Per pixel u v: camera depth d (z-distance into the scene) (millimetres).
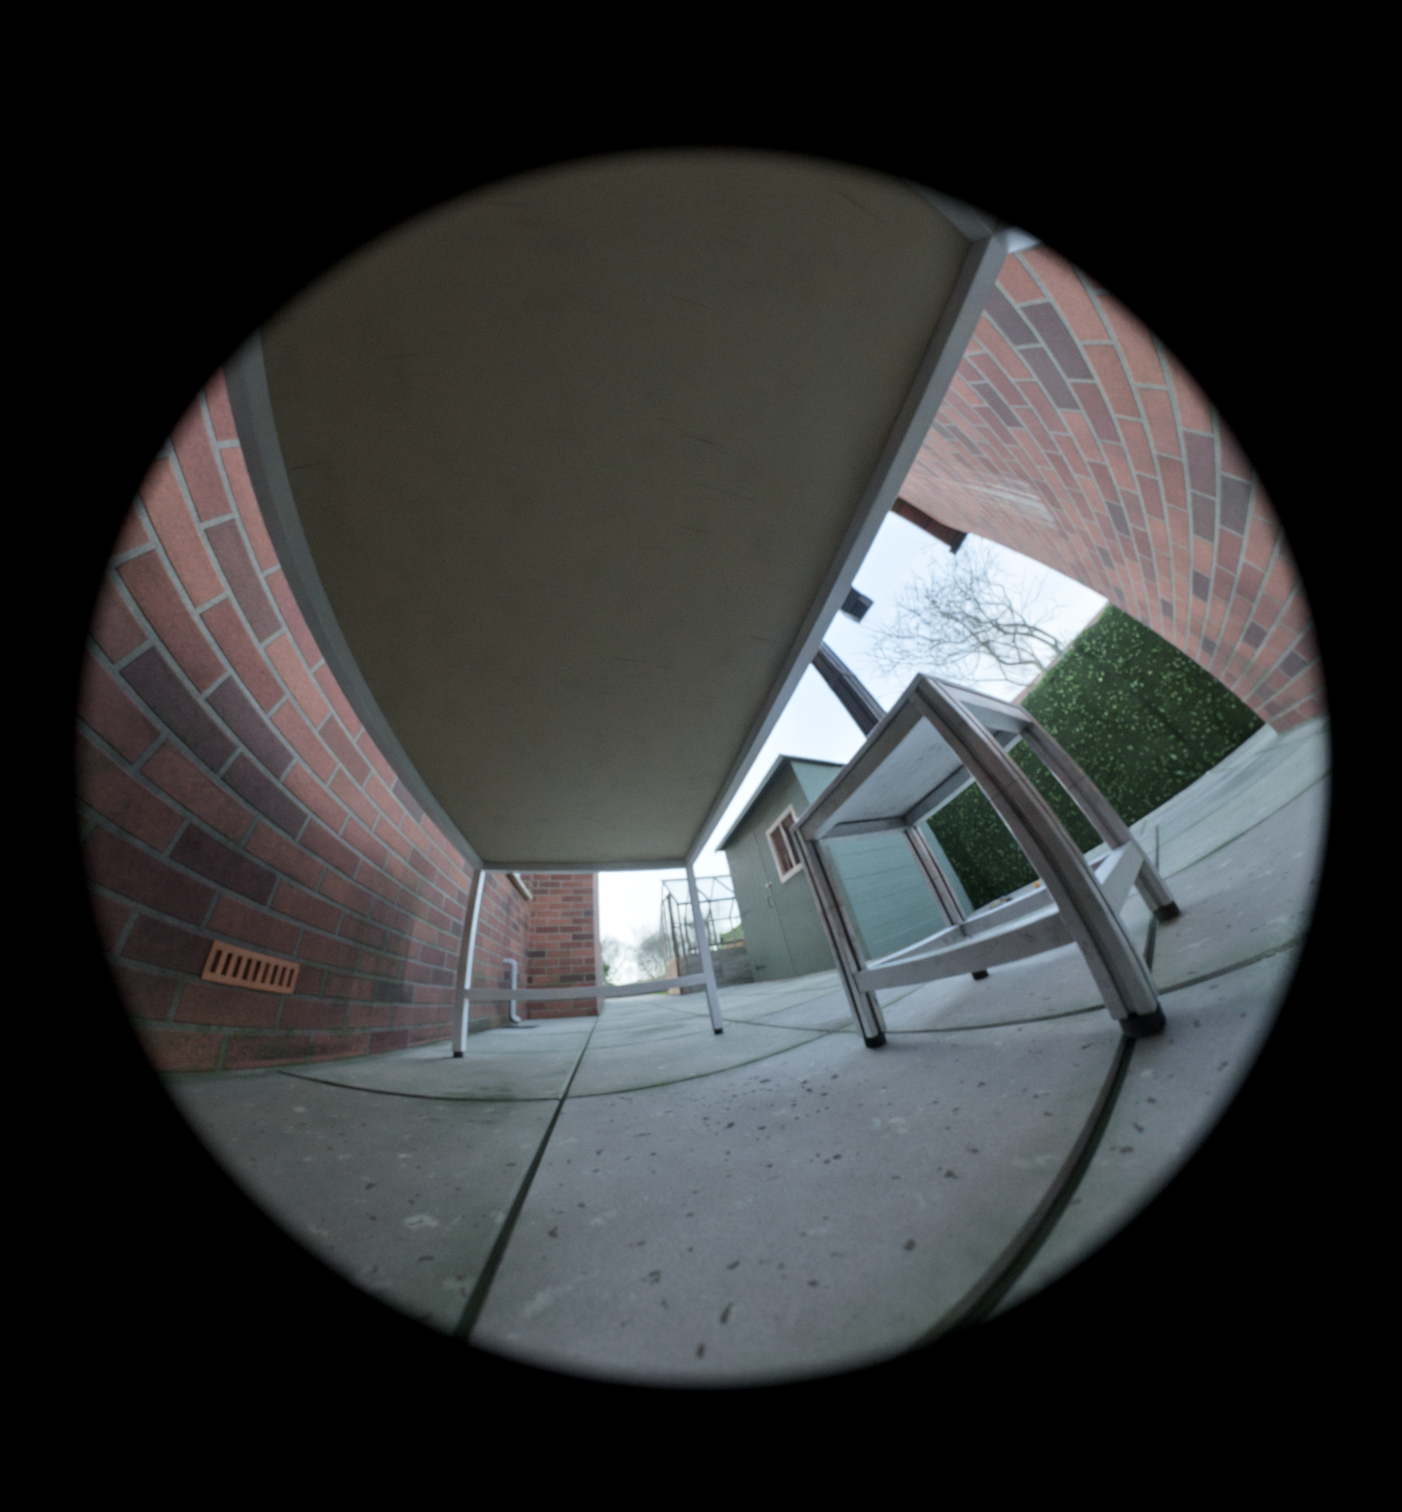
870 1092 245
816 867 594
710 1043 725
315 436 134
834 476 319
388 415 159
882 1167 123
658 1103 344
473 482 253
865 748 470
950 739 324
